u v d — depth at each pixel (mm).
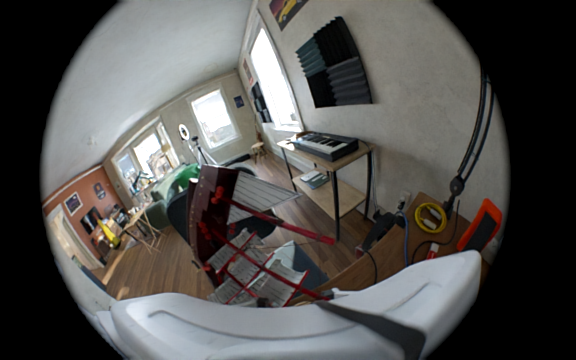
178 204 403
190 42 1112
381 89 485
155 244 1625
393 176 667
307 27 588
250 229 533
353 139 690
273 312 53
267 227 564
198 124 3403
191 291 843
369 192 888
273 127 2704
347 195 1030
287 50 976
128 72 743
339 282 201
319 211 1361
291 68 1120
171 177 2200
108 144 1909
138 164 3555
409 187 557
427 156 384
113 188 2712
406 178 566
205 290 855
